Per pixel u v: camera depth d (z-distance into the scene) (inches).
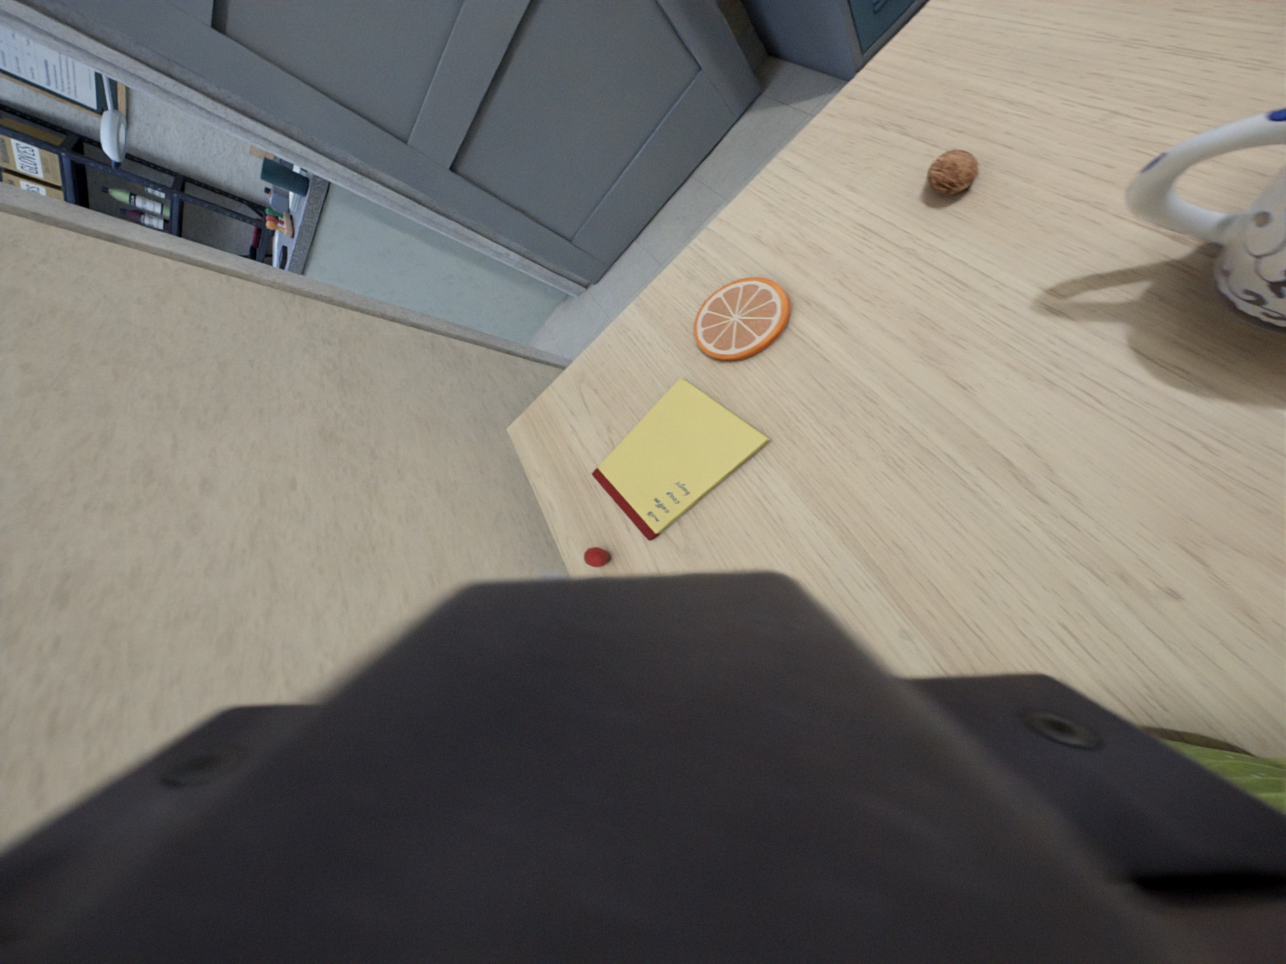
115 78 30.18
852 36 34.12
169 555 10.13
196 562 10.35
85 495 9.98
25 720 7.34
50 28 27.07
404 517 14.79
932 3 8.97
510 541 16.95
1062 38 7.47
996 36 8.14
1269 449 5.62
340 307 21.17
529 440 18.11
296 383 16.11
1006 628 7.20
